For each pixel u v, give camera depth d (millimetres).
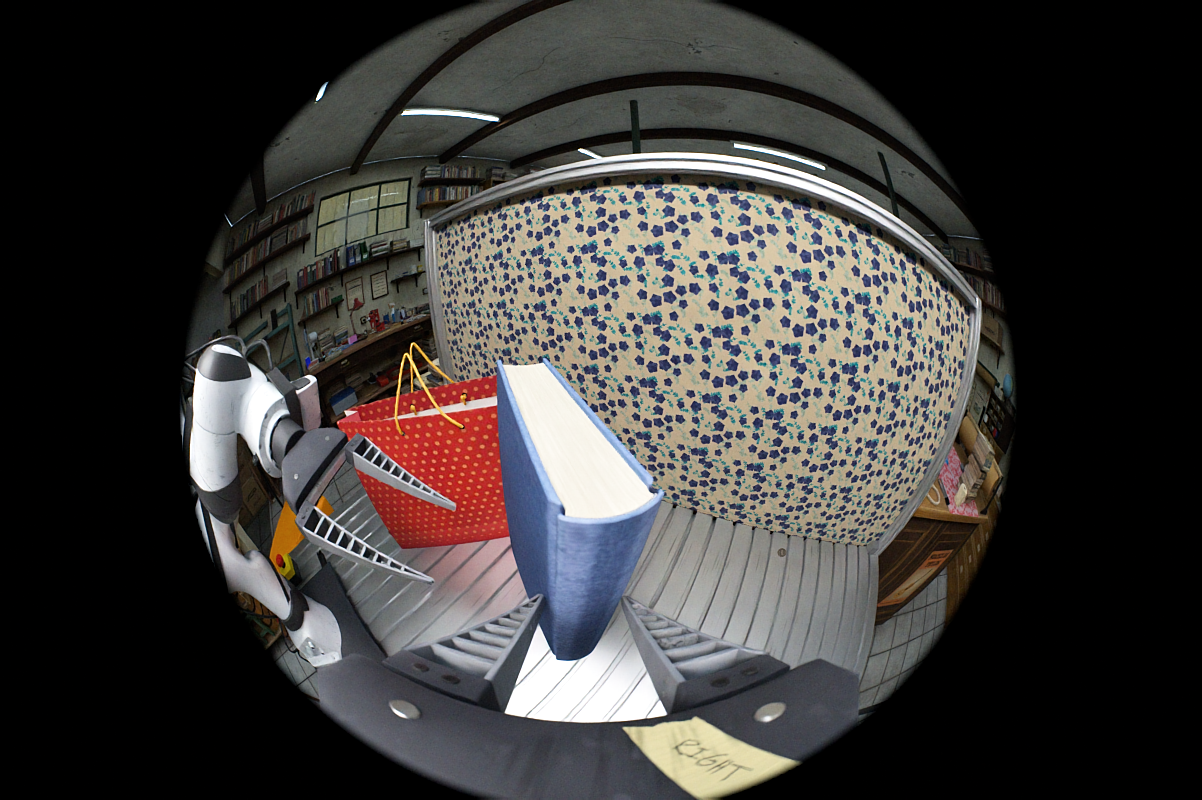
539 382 184
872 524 322
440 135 1567
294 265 1108
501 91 1027
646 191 331
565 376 571
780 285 305
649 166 283
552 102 1346
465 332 677
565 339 530
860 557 323
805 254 261
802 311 302
